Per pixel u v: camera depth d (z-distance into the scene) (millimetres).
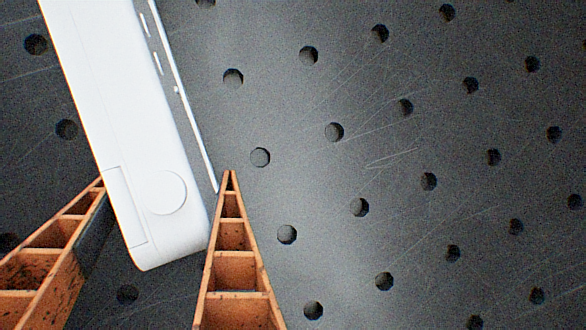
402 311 254
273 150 241
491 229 264
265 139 241
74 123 235
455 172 260
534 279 269
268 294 105
